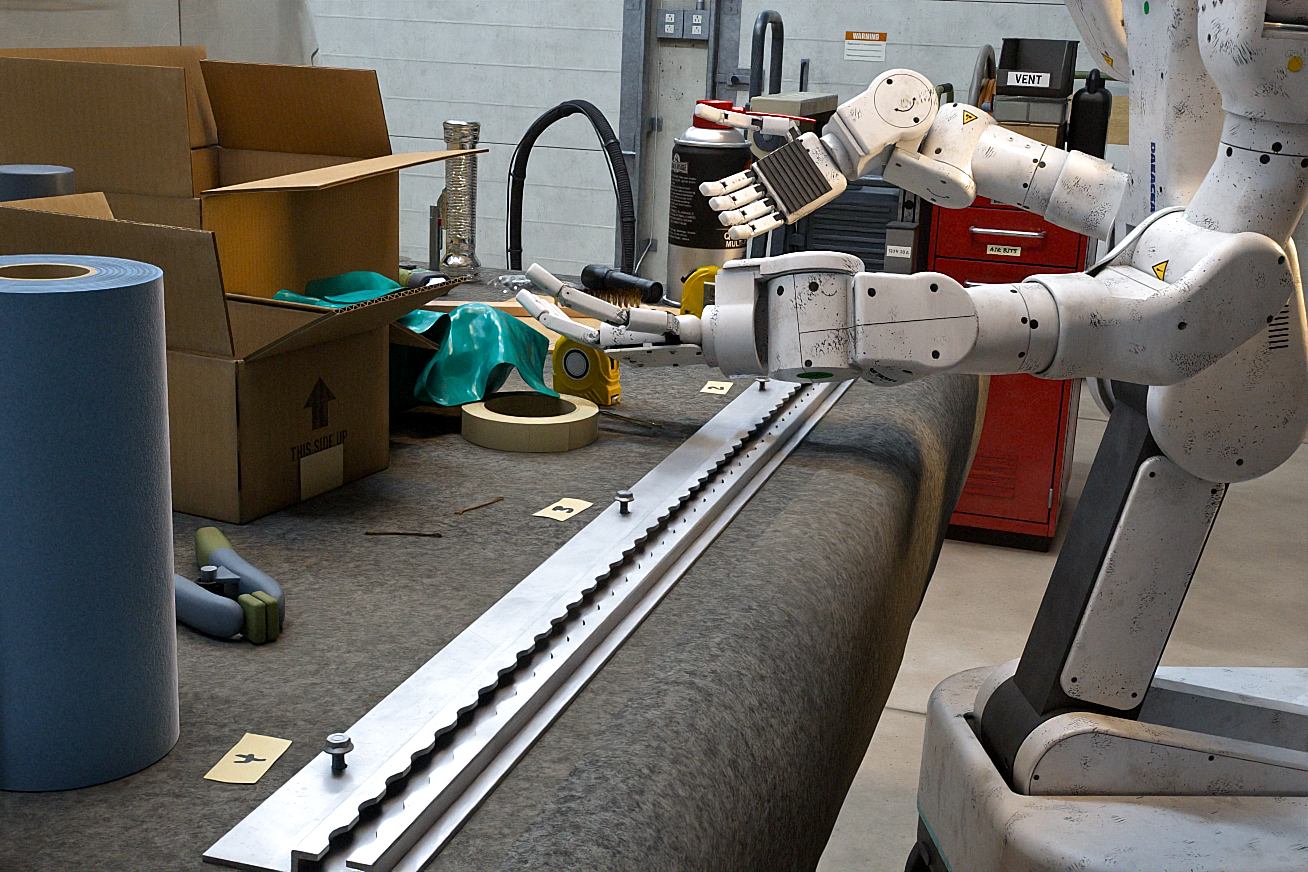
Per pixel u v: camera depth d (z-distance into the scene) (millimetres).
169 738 746
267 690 818
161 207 1375
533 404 1362
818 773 928
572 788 728
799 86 5993
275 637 878
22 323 653
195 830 679
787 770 866
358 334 1154
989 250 3481
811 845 913
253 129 1803
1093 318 1336
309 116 1775
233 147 1826
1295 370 1555
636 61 6163
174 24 4094
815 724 931
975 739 1784
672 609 953
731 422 1385
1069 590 1704
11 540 676
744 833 794
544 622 887
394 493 1154
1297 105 1318
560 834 686
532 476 1211
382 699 813
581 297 1274
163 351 710
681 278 1836
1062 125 3677
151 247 1033
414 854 661
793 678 922
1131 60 1615
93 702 704
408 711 794
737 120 1835
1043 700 1699
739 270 1309
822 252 1280
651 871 690
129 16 3920
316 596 949
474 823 694
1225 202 1362
